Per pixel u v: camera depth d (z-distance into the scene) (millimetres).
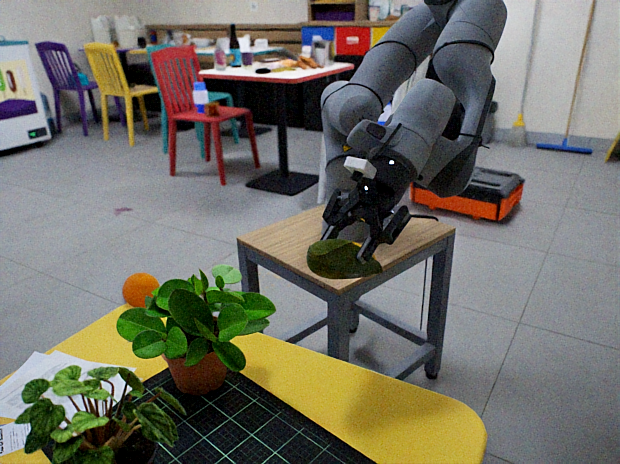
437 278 1417
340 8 4483
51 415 513
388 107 2702
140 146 4310
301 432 737
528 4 3735
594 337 1748
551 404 1464
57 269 2301
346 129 1105
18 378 861
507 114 4117
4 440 736
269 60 3252
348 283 1099
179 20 5537
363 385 829
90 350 930
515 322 1841
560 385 1535
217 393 815
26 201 3134
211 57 5399
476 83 912
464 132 901
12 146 4105
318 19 4311
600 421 1400
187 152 4094
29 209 3006
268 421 758
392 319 1638
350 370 863
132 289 1005
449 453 700
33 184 3438
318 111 4514
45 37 4814
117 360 902
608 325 1809
